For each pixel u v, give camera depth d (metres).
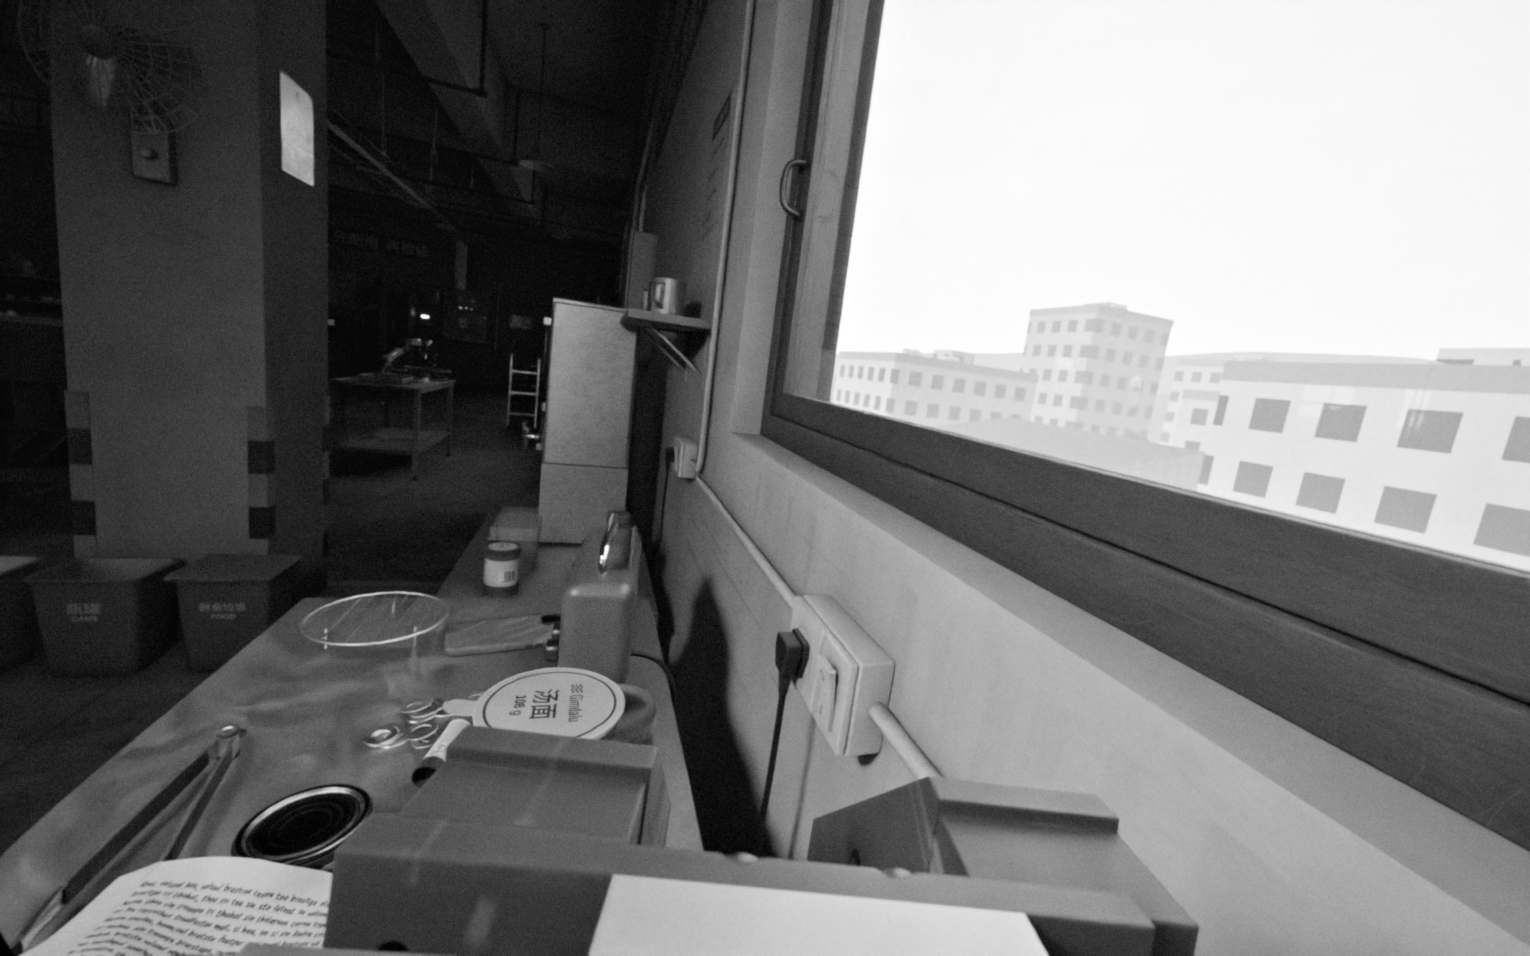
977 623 0.396
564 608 0.690
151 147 1.808
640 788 0.072
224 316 1.970
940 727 0.426
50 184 9.620
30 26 5.204
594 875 0.054
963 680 0.405
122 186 1.838
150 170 1.817
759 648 0.858
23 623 1.870
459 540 3.465
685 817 0.558
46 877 0.427
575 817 0.065
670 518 1.836
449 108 5.364
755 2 1.211
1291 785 0.223
